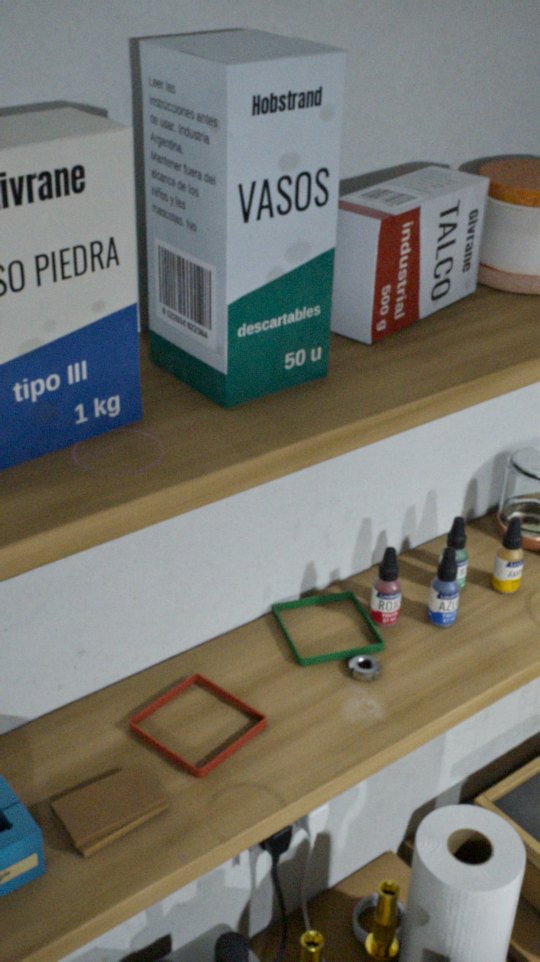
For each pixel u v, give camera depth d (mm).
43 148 535
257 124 592
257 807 785
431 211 755
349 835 1240
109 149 562
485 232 850
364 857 1283
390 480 1013
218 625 949
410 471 1026
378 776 1225
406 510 1048
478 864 1069
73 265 575
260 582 959
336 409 670
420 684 903
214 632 949
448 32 827
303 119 610
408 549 1077
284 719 863
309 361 694
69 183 554
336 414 665
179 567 889
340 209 726
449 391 700
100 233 579
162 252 668
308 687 896
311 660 917
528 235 828
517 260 837
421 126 851
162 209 653
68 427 615
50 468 599
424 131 855
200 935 1039
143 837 759
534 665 930
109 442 626
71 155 548
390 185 776
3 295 553
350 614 981
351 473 974
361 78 794
